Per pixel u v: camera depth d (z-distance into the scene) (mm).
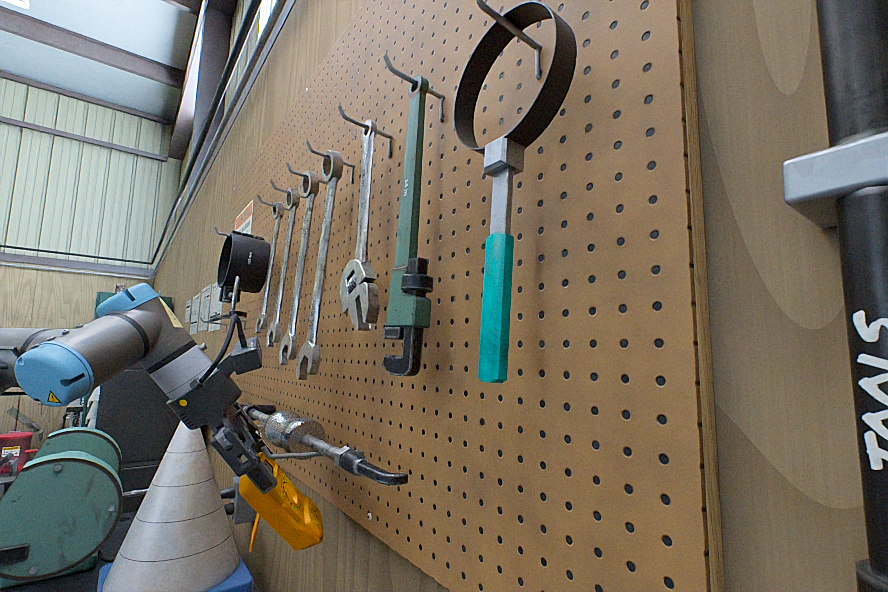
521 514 373
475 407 432
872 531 181
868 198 187
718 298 288
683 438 273
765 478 259
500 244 339
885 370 178
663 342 289
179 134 5655
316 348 640
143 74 5300
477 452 424
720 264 289
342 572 687
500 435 401
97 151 5997
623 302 314
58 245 5662
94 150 5977
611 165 333
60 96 5805
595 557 314
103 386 1496
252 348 524
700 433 268
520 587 367
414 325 441
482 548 407
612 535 305
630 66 327
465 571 423
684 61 302
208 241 2201
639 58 322
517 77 426
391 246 601
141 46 5126
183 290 2939
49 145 5716
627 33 332
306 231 764
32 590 935
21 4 3617
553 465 351
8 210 5424
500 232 346
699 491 263
